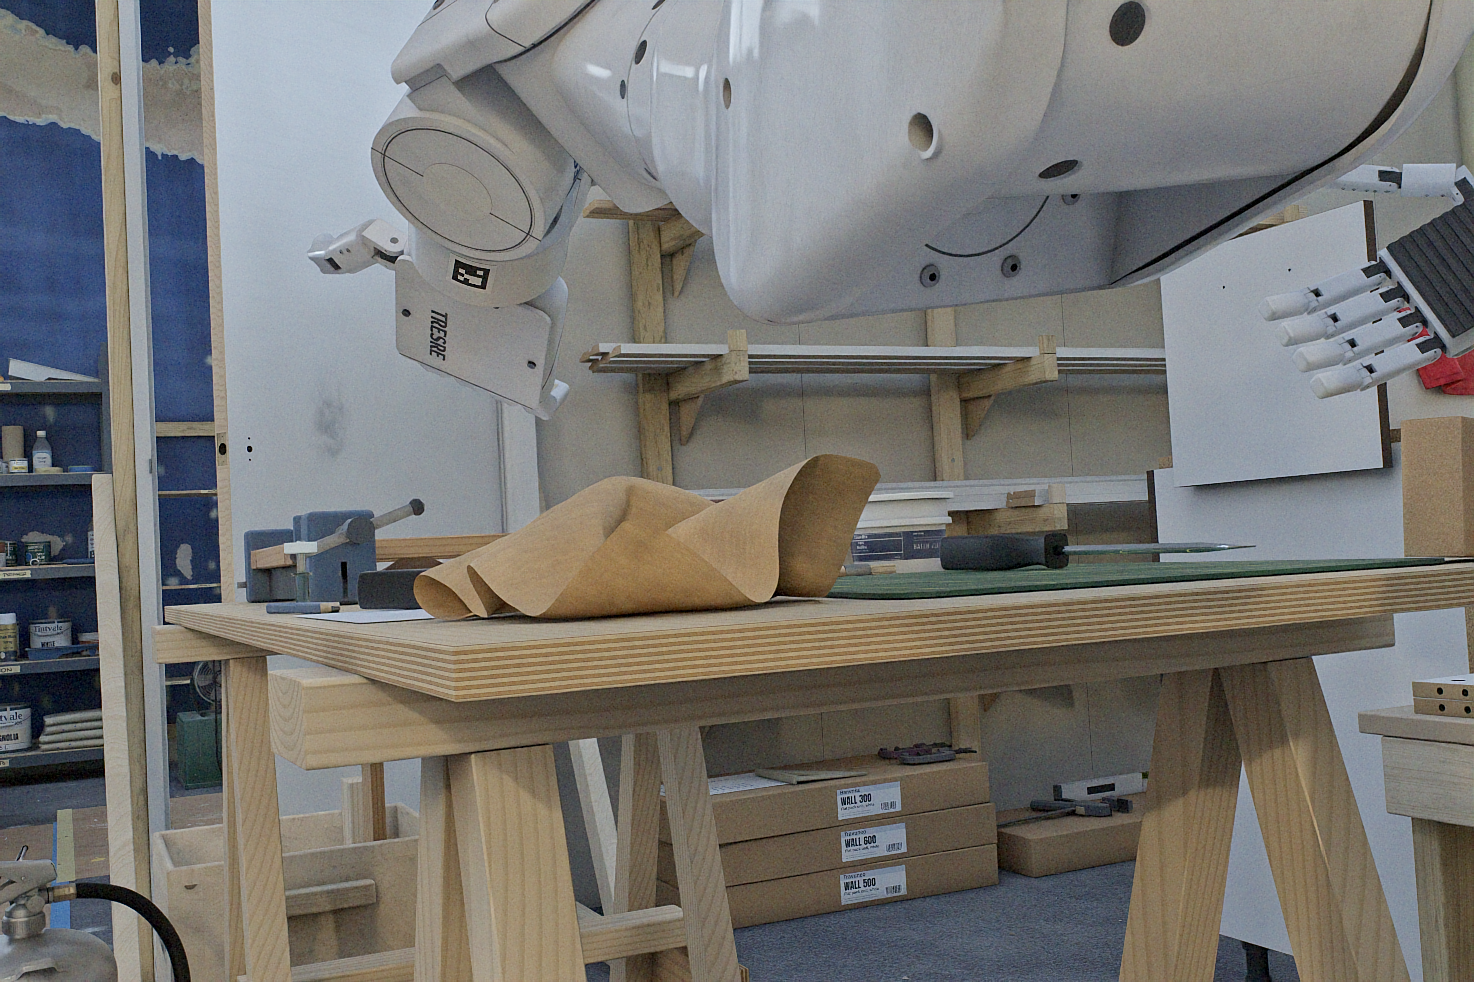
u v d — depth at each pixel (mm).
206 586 6254
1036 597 602
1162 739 947
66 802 5413
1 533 6307
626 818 1867
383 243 697
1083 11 259
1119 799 3612
